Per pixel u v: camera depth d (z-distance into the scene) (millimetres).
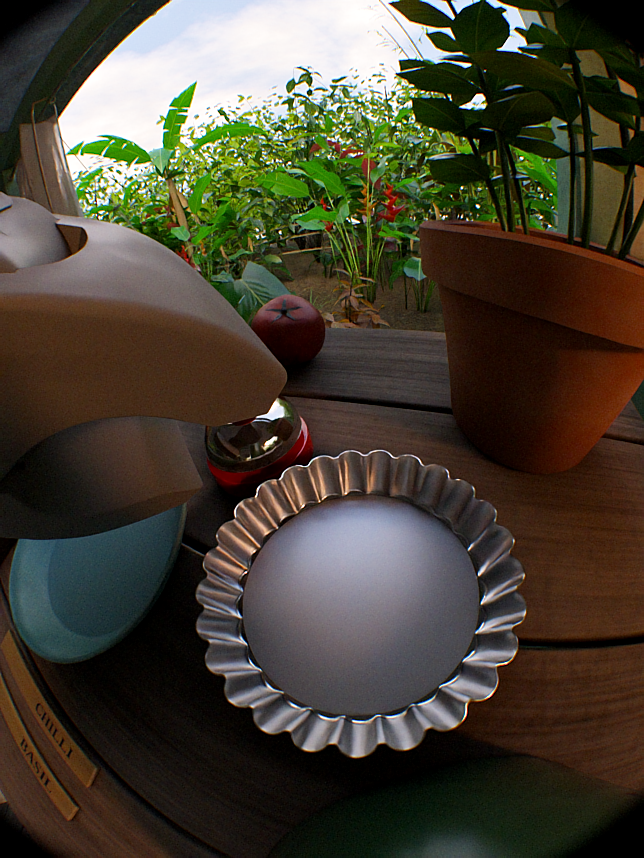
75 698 61
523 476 120
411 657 75
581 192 170
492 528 87
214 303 69
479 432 129
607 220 171
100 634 87
